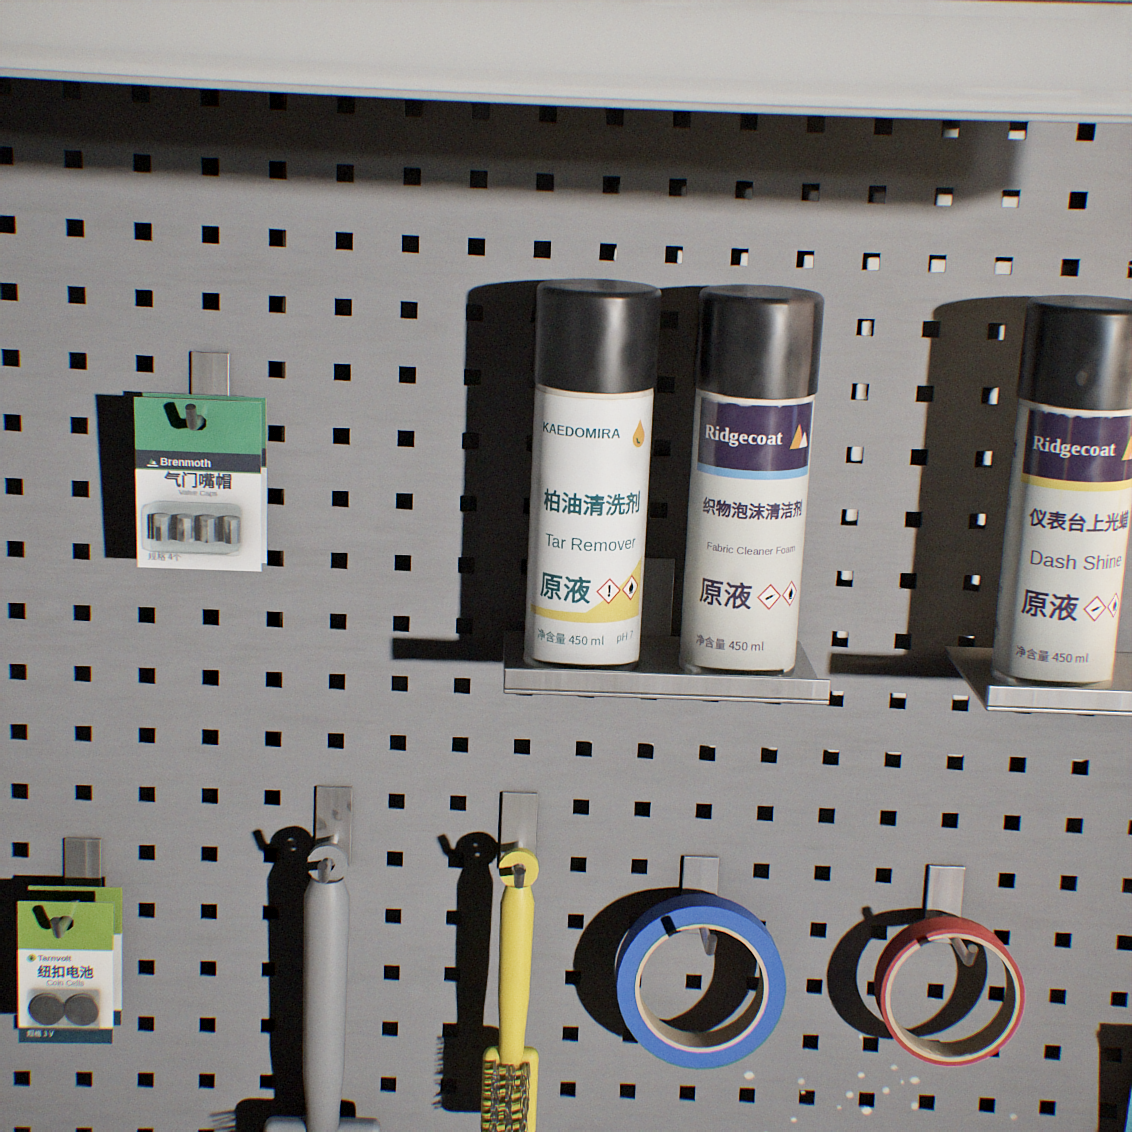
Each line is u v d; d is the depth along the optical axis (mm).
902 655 1292
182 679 1285
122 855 1312
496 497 1262
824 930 1388
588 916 1330
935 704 1300
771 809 1366
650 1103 1362
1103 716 1305
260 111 1203
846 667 1293
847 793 1313
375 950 1332
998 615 1224
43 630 1275
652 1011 1347
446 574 1273
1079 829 1374
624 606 1192
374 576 1272
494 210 1220
